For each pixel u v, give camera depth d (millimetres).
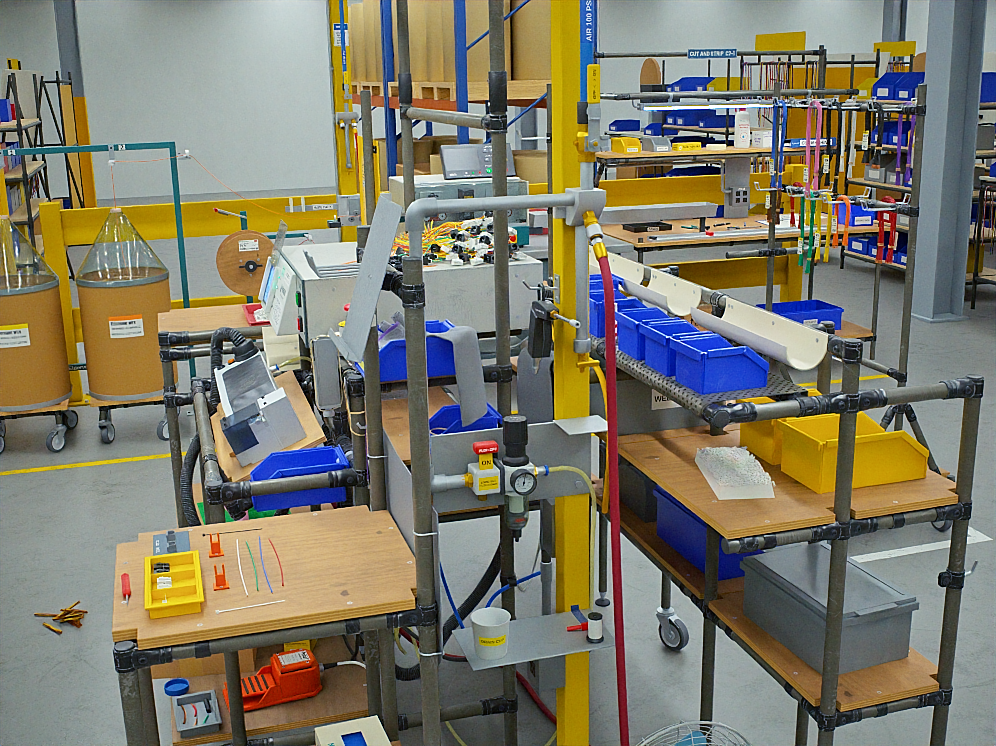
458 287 2417
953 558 2008
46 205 5689
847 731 2880
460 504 1946
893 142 8594
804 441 2002
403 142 2812
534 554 3997
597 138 1774
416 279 1573
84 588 3796
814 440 1969
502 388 2186
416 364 1604
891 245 3933
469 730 2932
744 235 5889
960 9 7051
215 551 1857
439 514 3357
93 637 3458
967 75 7184
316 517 2009
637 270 2604
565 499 2010
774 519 1883
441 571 2420
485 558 3973
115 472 4919
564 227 1882
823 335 1888
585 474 2002
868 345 6844
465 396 2061
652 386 1989
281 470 2148
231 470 2314
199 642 1616
